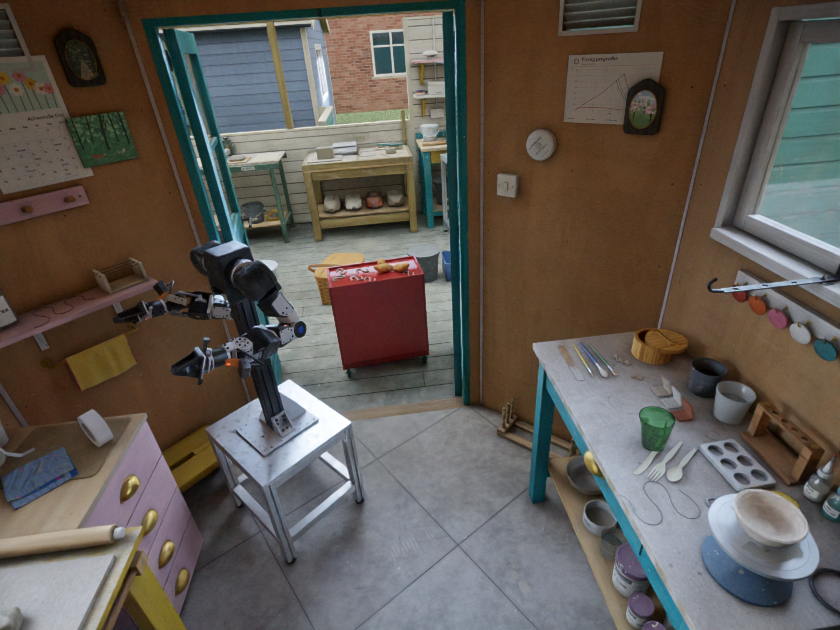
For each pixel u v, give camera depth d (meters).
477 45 1.732
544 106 1.682
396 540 1.923
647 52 1.416
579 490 1.780
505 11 1.626
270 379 1.742
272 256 4.679
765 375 1.276
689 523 1.051
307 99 6.212
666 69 1.407
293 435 1.808
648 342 1.527
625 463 1.206
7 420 1.607
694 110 1.407
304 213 5.461
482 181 1.977
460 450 2.324
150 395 2.004
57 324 1.521
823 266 1.105
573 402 1.416
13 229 1.498
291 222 5.386
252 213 4.882
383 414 2.575
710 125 1.381
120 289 1.682
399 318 2.735
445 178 4.707
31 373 1.643
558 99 1.641
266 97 6.145
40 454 1.422
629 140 1.555
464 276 2.204
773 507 0.911
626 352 1.619
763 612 0.884
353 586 1.769
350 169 4.654
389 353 2.840
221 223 2.023
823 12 1.008
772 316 1.185
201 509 2.111
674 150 1.485
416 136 5.155
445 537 1.922
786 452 1.189
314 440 1.793
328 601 1.727
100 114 1.582
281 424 1.839
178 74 1.733
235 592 1.776
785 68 1.148
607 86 1.524
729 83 1.291
